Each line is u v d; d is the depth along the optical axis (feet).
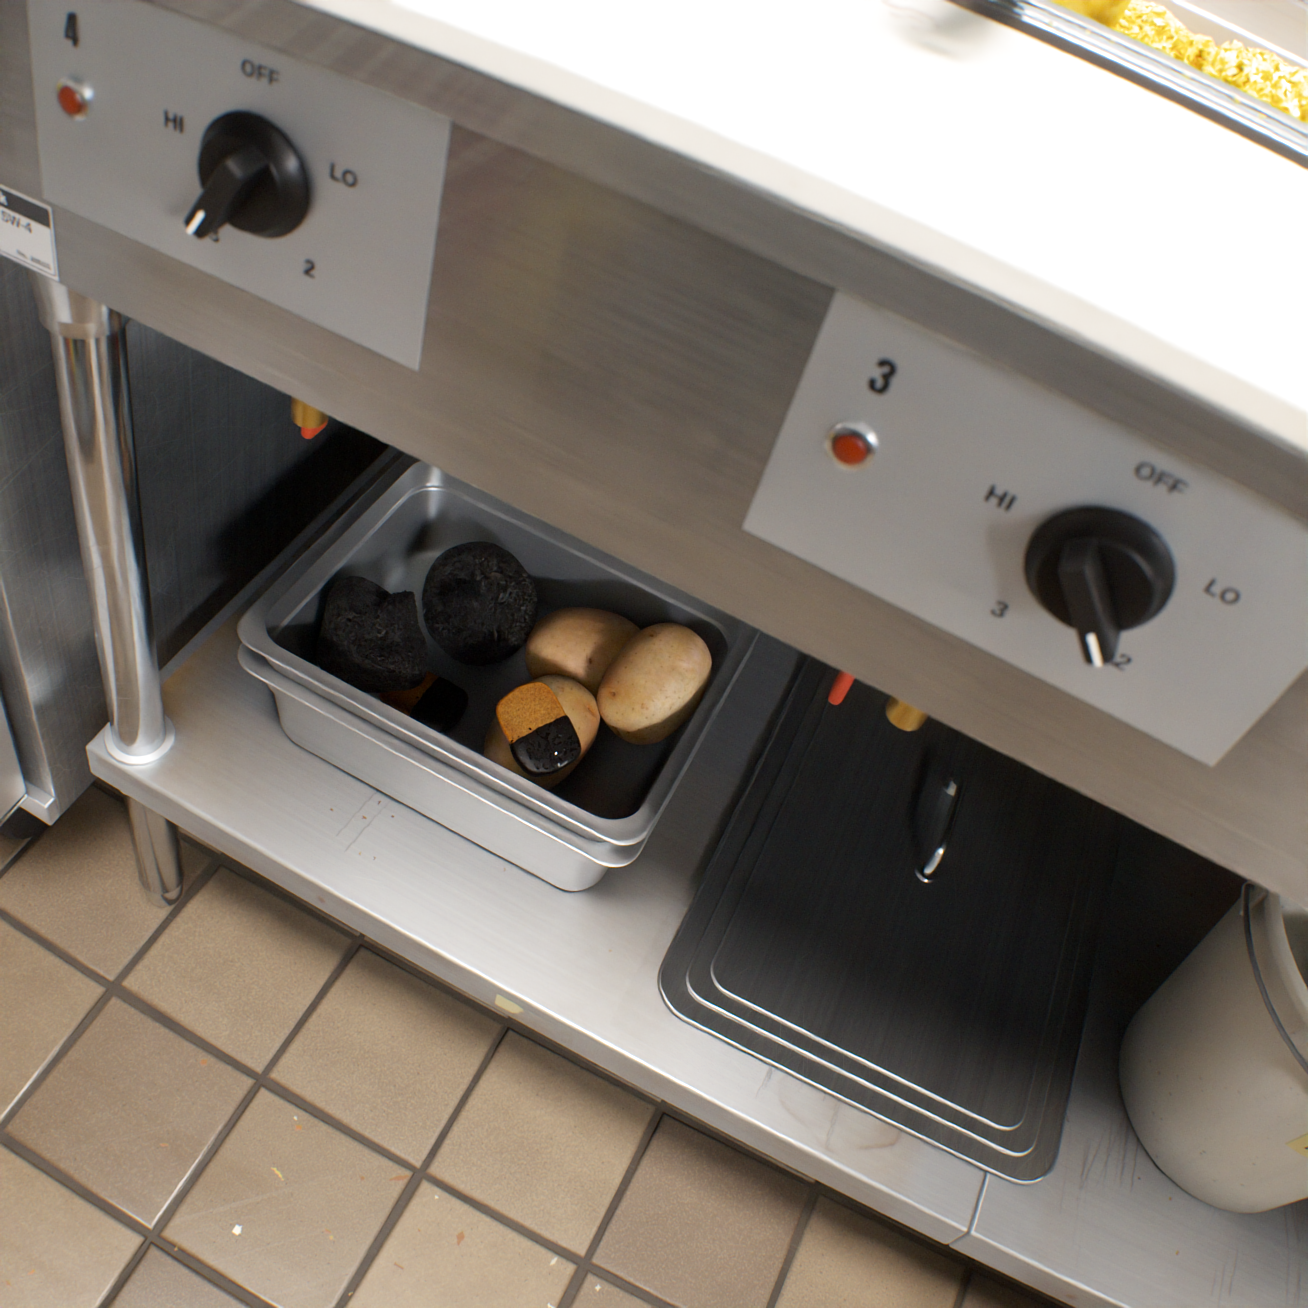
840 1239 3.396
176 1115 3.205
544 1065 3.547
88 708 3.087
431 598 3.227
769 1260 3.313
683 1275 3.237
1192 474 1.222
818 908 3.099
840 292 1.265
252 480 3.359
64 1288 2.847
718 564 1.592
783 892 3.107
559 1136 3.418
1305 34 2.077
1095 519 1.286
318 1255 3.059
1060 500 1.311
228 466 3.194
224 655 3.228
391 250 1.476
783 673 3.644
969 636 1.487
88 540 2.392
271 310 1.632
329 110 1.377
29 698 2.806
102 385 2.106
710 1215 3.363
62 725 3.001
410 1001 3.581
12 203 1.706
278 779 3.025
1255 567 1.257
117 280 1.721
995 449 1.306
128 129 1.519
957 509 1.377
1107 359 1.037
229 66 1.390
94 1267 2.899
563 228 1.360
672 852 3.153
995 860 3.325
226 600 3.558
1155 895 3.416
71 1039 3.268
